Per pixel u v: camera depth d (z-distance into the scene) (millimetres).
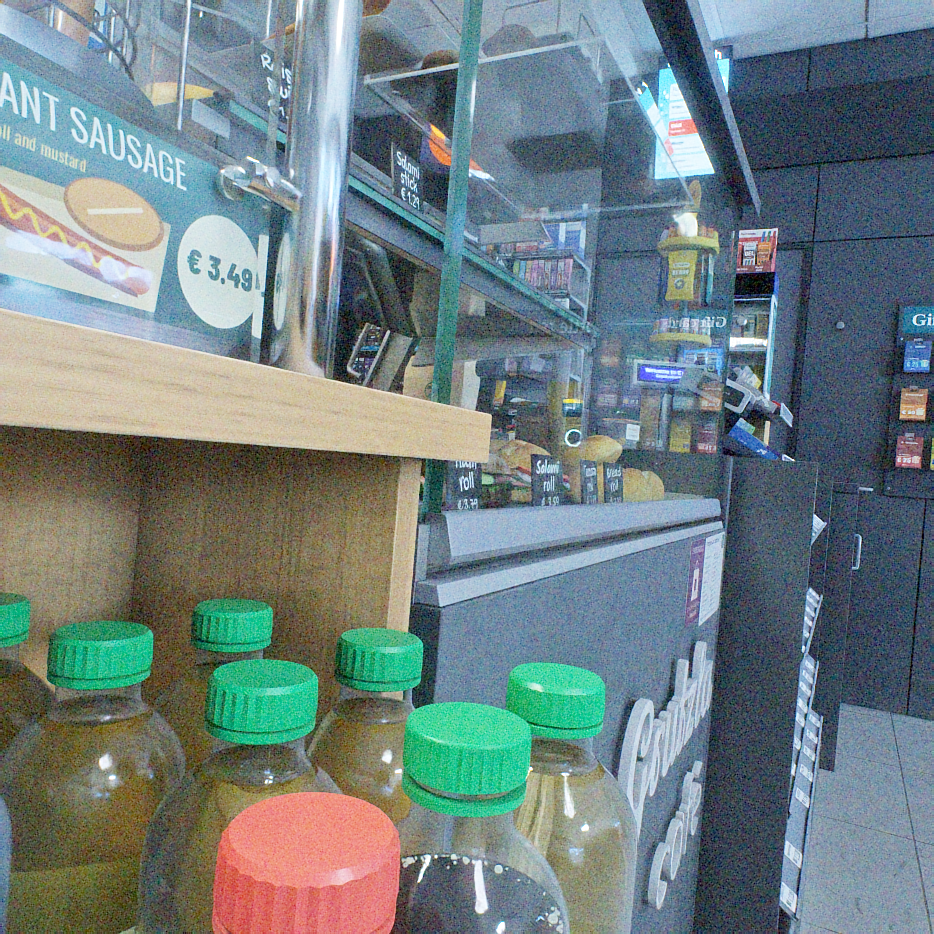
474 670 432
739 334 2526
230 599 345
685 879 1193
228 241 357
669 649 933
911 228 3208
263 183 336
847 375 3303
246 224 366
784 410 2132
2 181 262
